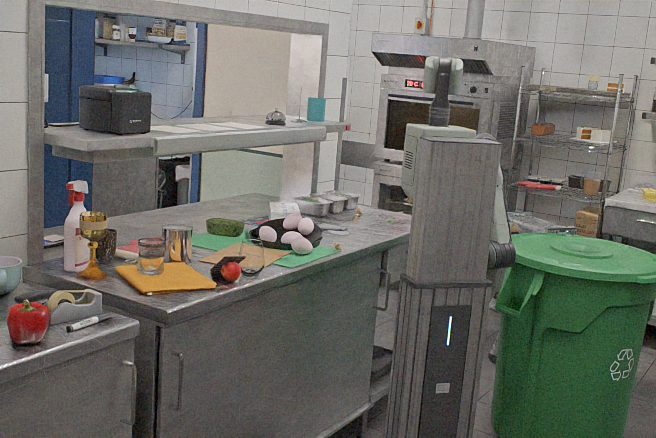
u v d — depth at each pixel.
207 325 2.340
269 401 2.700
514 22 5.720
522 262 3.313
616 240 5.548
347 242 3.104
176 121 3.073
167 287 2.313
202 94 4.170
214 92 4.145
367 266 3.188
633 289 3.211
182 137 2.642
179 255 2.587
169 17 2.796
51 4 2.376
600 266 3.241
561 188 5.358
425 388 2.472
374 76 6.365
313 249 2.936
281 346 2.704
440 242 2.397
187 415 2.333
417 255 2.400
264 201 3.791
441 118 2.499
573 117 5.592
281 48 3.892
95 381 1.995
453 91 2.522
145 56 7.614
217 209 3.523
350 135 6.551
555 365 3.306
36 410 1.850
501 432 3.547
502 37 5.780
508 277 3.381
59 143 2.405
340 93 3.873
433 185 2.348
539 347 3.315
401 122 5.563
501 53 5.075
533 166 5.786
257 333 2.568
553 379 3.321
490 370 4.356
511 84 5.330
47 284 2.407
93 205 5.124
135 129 2.541
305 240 2.833
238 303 2.452
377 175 5.583
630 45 5.333
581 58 5.510
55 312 1.994
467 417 2.549
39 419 1.863
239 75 4.046
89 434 2.009
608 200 4.856
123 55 7.761
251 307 2.515
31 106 2.378
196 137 2.698
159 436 2.246
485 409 3.859
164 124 2.931
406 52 5.137
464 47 4.929
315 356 2.958
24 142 2.393
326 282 2.933
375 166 5.576
